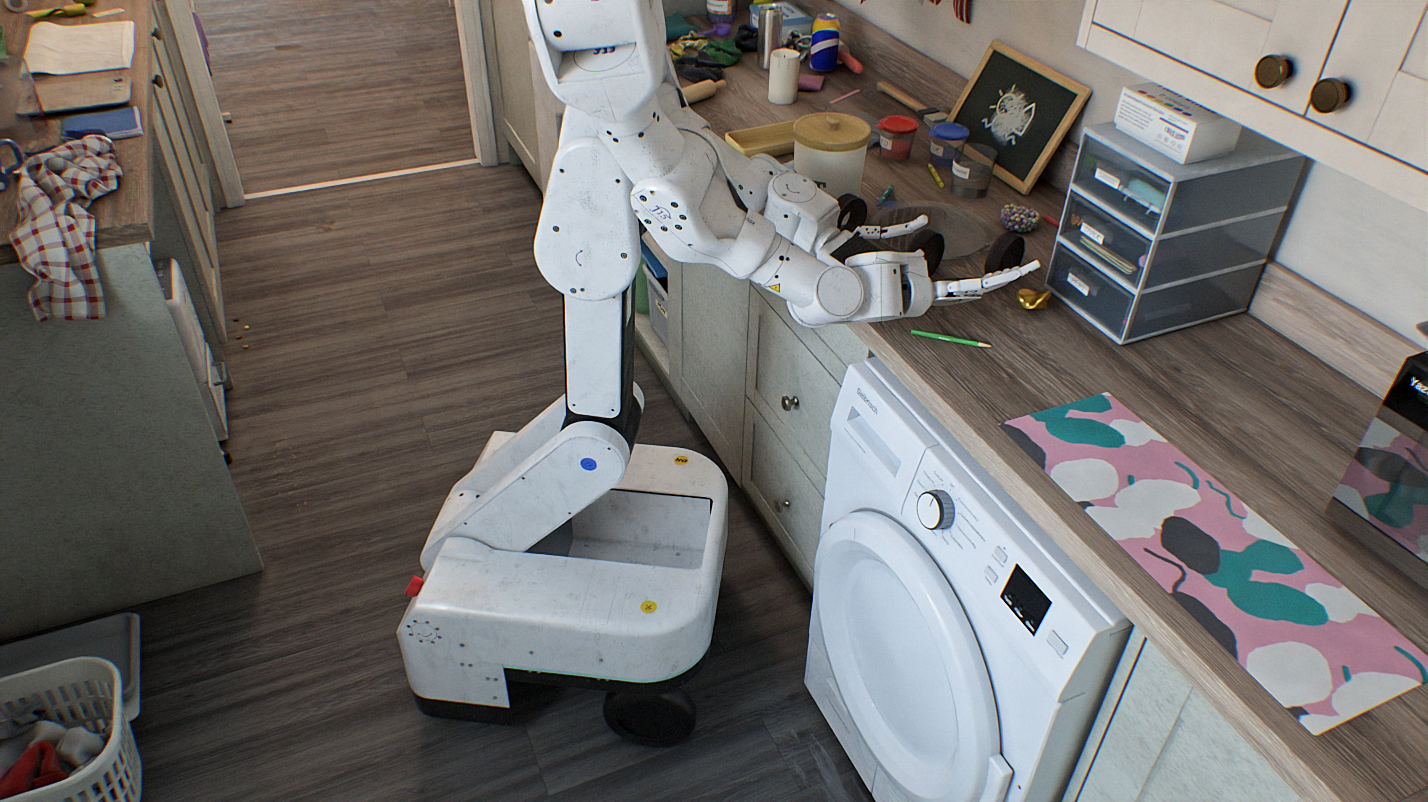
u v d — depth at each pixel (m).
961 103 2.148
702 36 2.626
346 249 3.588
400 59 5.085
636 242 1.499
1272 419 1.442
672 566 2.134
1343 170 1.119
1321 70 1.117
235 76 4.865
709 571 1.914
